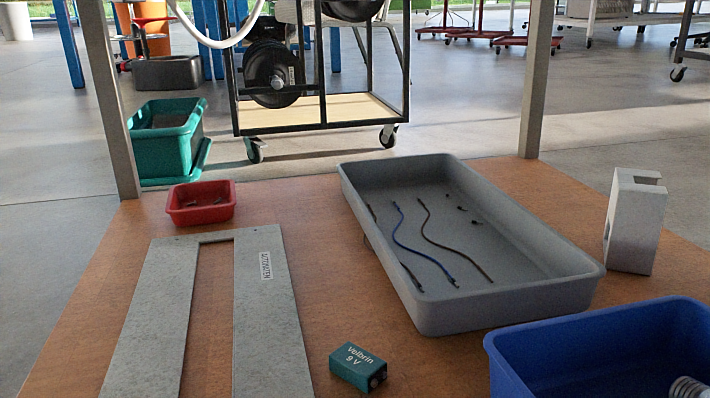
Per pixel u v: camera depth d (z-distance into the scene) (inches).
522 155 38.83
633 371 17.05
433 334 18.96
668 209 49.31
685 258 24.17
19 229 49.26
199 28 125.07
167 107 74.43
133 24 136.13
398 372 17.55
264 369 17.53
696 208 49.34
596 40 194.07
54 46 236.76
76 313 21.37
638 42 183.74
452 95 103.89
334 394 16.68
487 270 23.35
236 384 16.90
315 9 59.97
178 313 20.76
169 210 28.28
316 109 74.00
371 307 21.17
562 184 33.50
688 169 59.52
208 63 128.49
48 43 253.65
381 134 70.37
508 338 15.72
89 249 44.93
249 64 64.13
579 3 177.79
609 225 25.65
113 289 23.04
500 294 18.78
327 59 163.73
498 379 14.98
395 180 33.82
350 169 32.92
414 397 16.46
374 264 24.47
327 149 71.12
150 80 117.36
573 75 122.19
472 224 27.90
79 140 79.38
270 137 77.84
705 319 16.48
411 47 189.64
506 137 74.17
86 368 18.19
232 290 22.69
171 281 23.09
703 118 81.08
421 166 33.92
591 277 19.22
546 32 35.22
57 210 53.41
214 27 125.73
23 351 32.16
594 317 16.35
